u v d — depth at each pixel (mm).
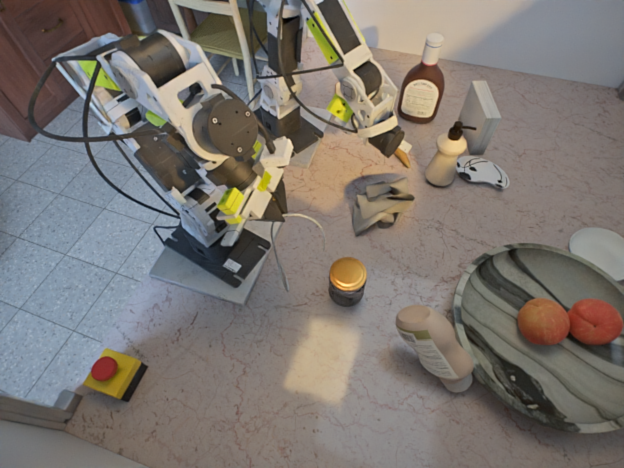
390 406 673
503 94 1143
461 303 726
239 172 511
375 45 1282
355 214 884
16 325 1645
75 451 512
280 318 765
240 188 527
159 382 701
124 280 1757
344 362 716
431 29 1183
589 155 1000
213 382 699
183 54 440
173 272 809
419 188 946
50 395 1486
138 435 653
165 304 786
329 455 633
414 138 1045
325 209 915
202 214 673
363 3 1185
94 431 658
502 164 987
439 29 1176
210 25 2116
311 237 871
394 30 1222
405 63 1237
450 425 655
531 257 782
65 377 1522
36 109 2236
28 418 578
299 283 808
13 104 2110
